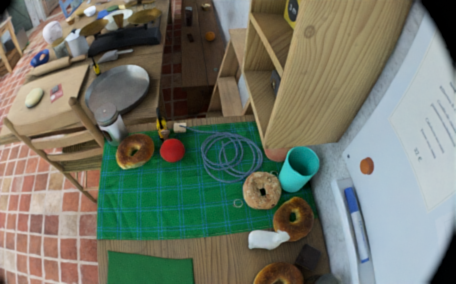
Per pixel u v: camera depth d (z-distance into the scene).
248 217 0.511
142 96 0.811
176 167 0.575
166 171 0.567
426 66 0.160
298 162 0.543
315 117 0.341
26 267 1.041
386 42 0.212
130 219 0.500
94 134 0.764
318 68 0.255
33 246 1.146
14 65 2.350
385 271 0.240
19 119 0.770
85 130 0.762
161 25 1.151
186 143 0.613
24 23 2.992
